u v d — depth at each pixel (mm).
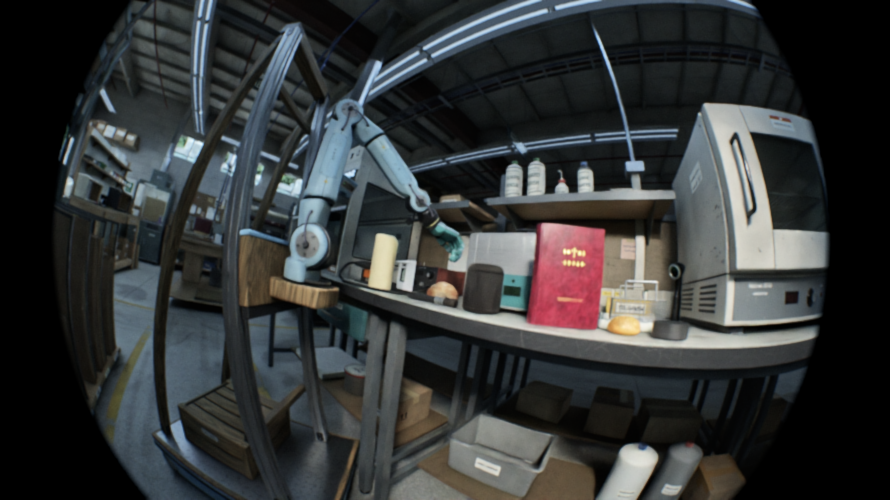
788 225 223
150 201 2720
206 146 464
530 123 3749
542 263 490
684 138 2665
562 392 1244
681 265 491
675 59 1099
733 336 225
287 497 351
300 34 574
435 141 3991
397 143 5209
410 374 1743
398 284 1025
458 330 501
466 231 1518
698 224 462
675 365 230
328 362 1509
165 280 401
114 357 394
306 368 786
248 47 2257
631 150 958
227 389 635
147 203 2658
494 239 750
